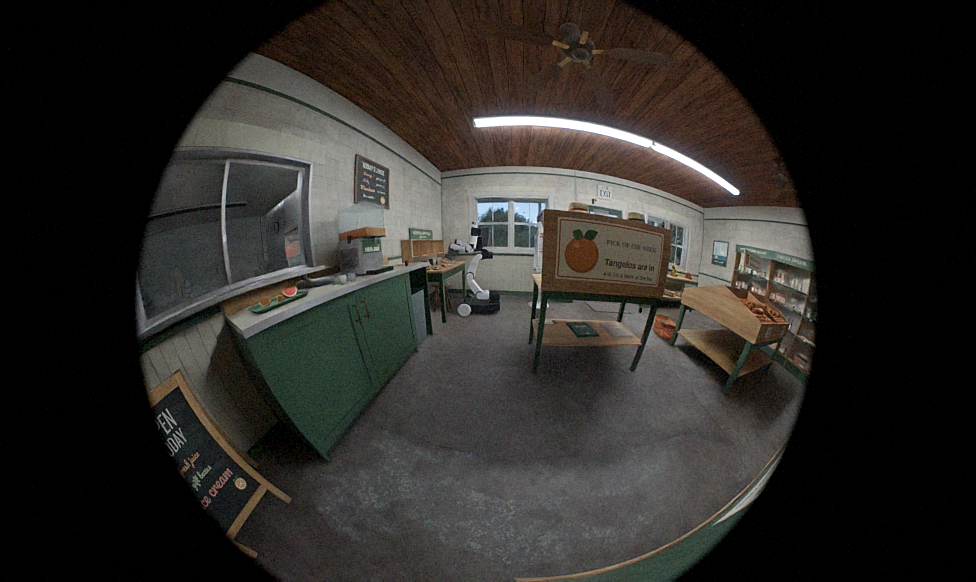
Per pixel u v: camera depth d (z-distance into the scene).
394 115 1.294
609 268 1.122
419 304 1.978
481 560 0.286
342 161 1.115
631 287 1.122
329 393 0.763
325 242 1.187
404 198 2.263
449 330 2.406
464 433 0.995
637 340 1.329
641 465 0.550
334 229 1.256
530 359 1.750
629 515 0.318
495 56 0.595
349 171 1.237
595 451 0.751
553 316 2.781
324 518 0.313
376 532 0.350
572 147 1.997
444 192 3.491
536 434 0.955
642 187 2.536
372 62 0.478
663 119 0.671
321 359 0.741
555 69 0.514
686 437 0.547
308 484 0.449
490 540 0.381
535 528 0.414
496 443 0.919
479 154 2.587
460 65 0.700
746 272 1.070
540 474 0.694
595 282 1.179
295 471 0.480
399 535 0.365
